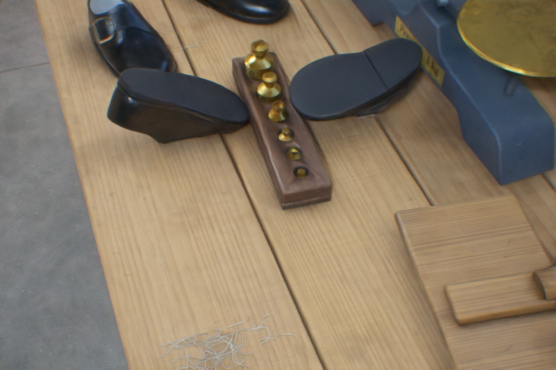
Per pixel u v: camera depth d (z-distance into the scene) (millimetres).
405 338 629
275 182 718
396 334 631
